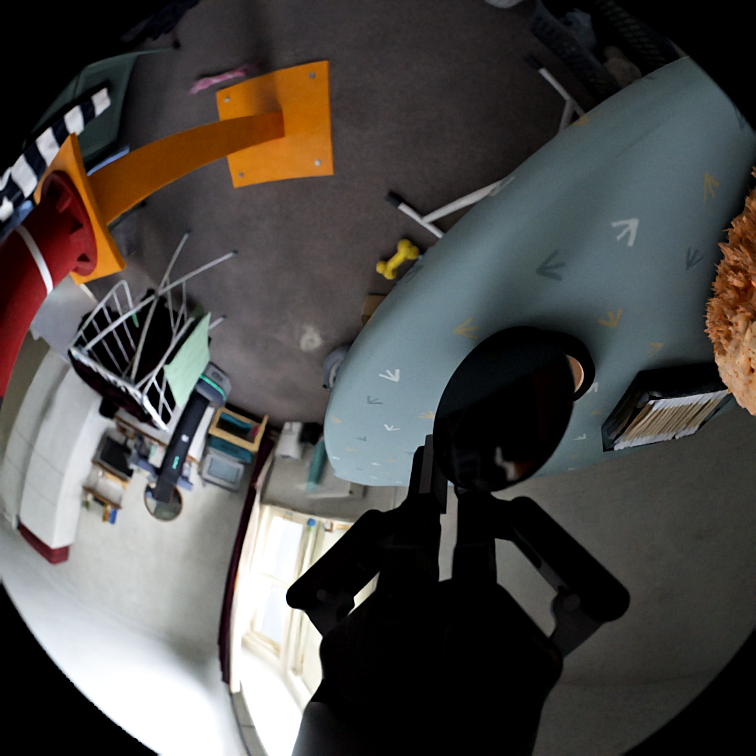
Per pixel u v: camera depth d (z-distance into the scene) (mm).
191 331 854
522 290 96
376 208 809
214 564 1960
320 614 76
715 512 108
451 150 598
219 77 309
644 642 91
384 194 761
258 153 612
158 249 944
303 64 352
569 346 104
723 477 115
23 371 820
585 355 106
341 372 179
